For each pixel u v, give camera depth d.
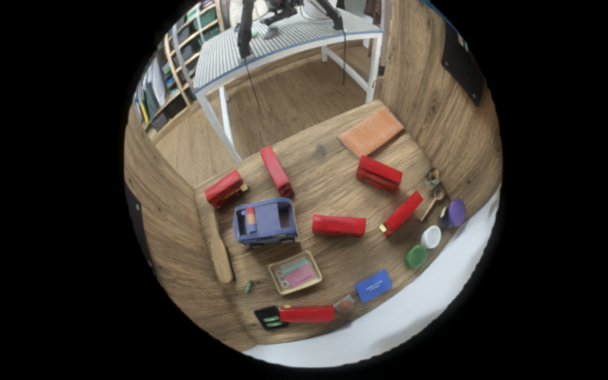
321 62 2.142
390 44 0.471
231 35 1.158
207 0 0.838
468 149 0.342
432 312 0.125
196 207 0.514
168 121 1.792
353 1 1.877
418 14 0.272
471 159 0.337
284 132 1.652
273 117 1.745
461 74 0.243
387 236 0.453
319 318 0.309
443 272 0.254
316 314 0.315
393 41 0.450
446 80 0.334
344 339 0.238
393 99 0.606
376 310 0.340
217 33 1.387
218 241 0.436
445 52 0.257
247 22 0.704
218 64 0.907
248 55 0.856
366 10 1.551
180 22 0.805
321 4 0.821
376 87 1.879
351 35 1.000
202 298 0.265
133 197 0.147
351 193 0.518
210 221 0.463
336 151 0.583
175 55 1.265
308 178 0.548
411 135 0.592
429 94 0.427
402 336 0.116
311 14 1.008
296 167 0.566
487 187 0.269
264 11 1.432
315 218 0.426
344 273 0.418
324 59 2.084
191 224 0.430
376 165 0.477
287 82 1.983
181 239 0.335
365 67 2.067
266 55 0.889
